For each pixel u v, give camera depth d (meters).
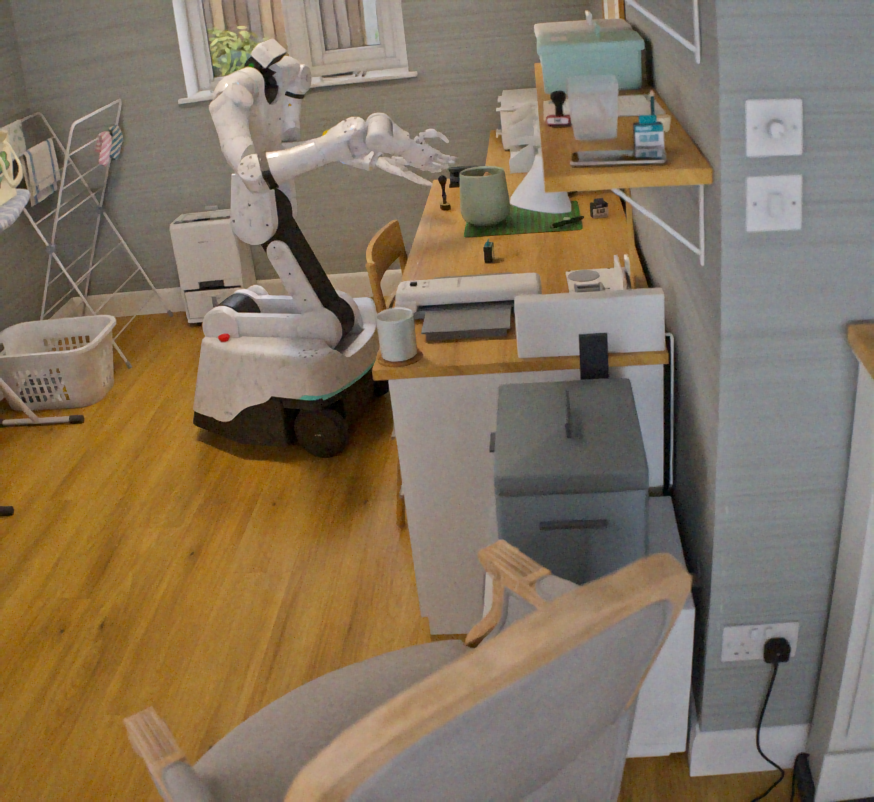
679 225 1.938
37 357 3.783
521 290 2.333
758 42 1.337
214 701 2.336
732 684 1.866
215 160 4.470
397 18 4.279
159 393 3.977
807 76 1.351
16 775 2.132
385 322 2.129
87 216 4.641
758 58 1.347
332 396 3.264
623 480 1.729
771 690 1.867
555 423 1.899
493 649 0.942
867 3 1.291
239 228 3.224
